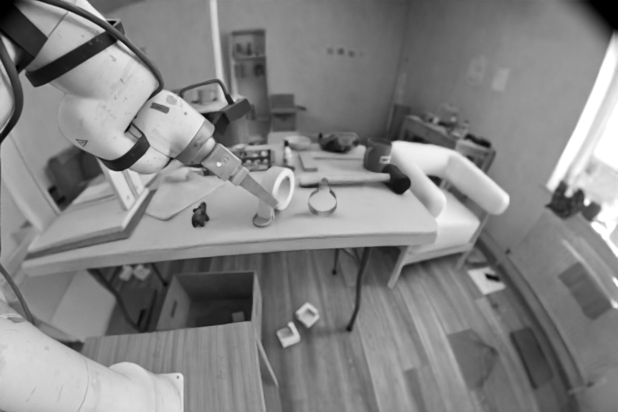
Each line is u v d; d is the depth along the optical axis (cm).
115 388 17.1
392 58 208.7
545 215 90.4
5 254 54.3
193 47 175.6
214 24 57.5
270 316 110.4
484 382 83.0
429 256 113.5
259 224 42.5
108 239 39.0
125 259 39.0
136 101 15.0
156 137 21.2
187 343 34.3
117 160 18.1
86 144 13.9
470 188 102.7
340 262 136.7
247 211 45.6
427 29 140.2
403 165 88.4
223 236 40.0
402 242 45.2
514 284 127.0
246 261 135.4
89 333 83.1
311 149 74.3
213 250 40.9
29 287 52.5
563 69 45.5
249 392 29.7
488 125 125.1
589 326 61.2
